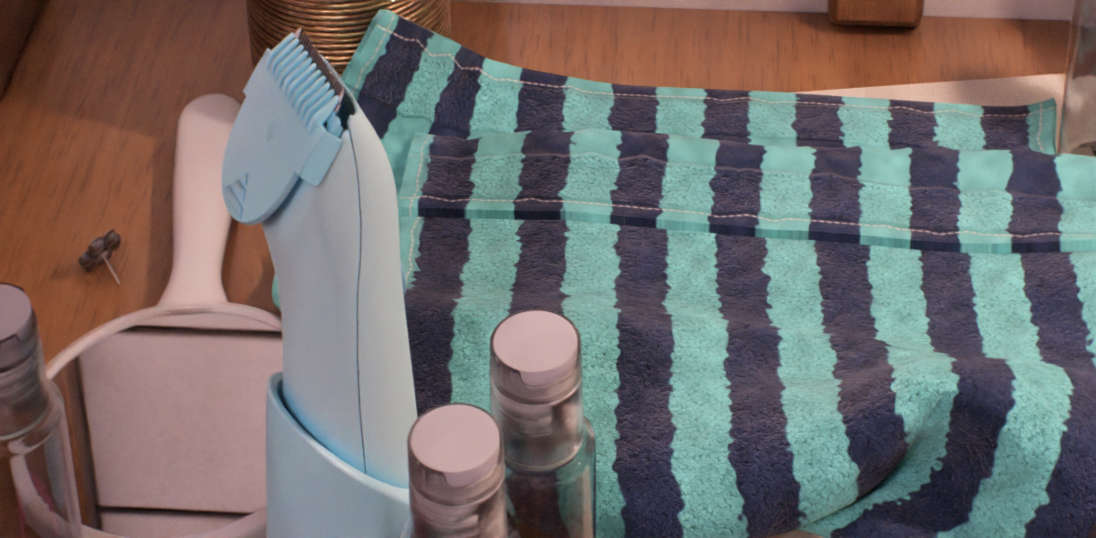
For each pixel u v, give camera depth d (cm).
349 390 66.5
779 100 91.4
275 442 68.0
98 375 78.9
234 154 64.5
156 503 74.1
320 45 86.6
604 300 80.9
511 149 87.7
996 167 86.0
